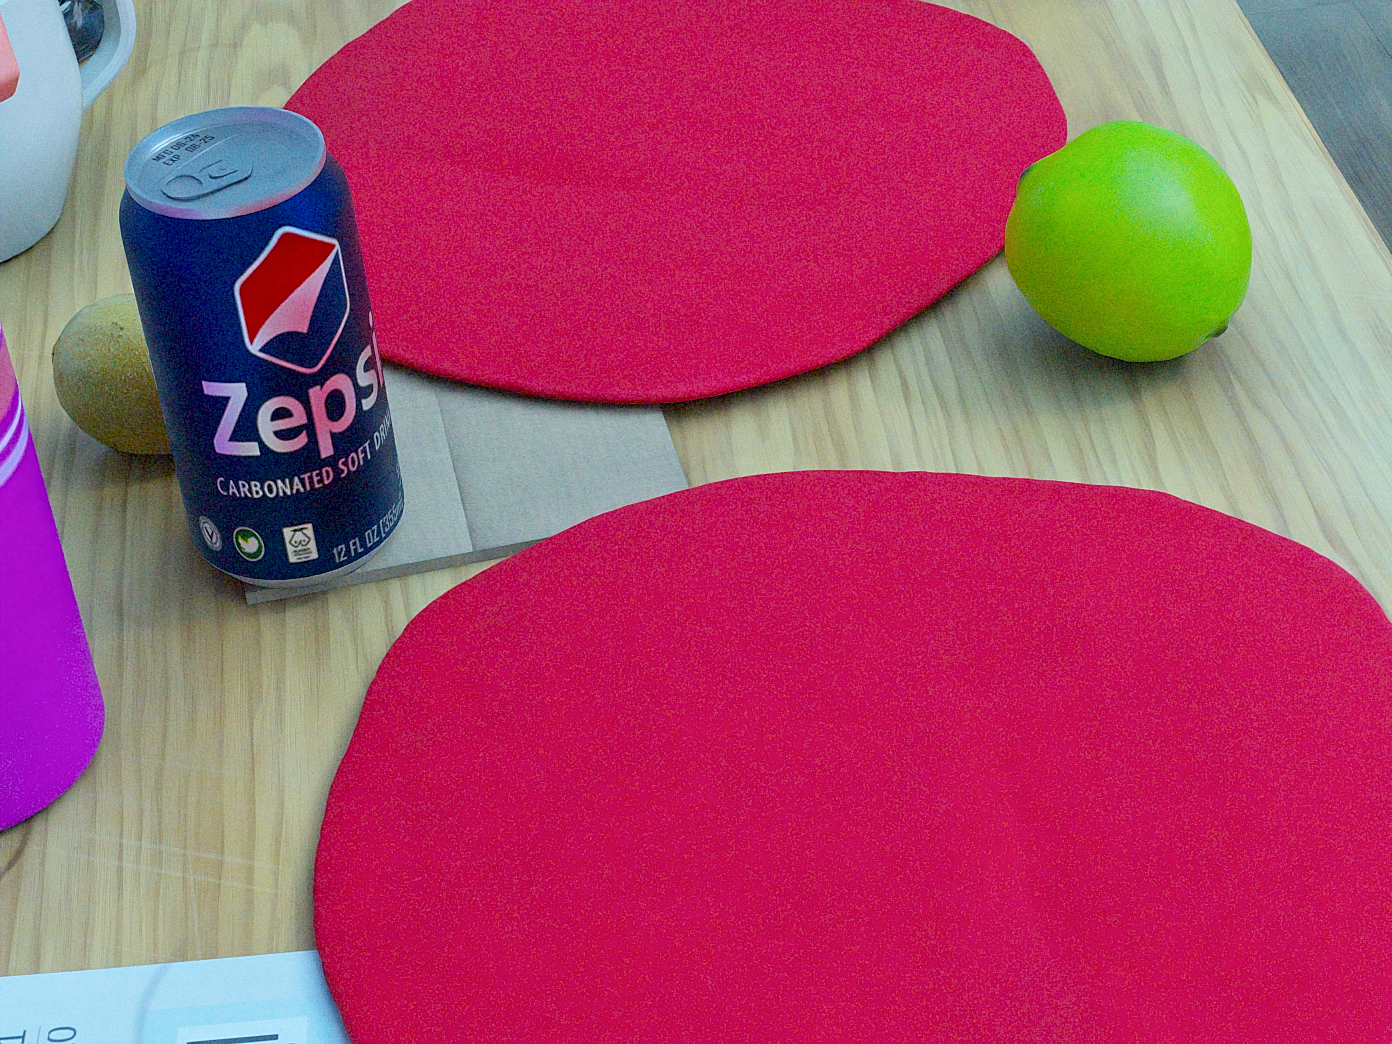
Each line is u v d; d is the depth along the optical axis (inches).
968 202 35.14
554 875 26.31
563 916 25.90
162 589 30.81
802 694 28.04
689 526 30.35
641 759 27.42
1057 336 33.35
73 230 36.98
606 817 26.86
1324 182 35.61
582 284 34.06
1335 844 25.98
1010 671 28.21
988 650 28.48
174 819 27.88
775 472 31.65
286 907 26.79
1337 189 35.45
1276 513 30.40
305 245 27.88
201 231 27.56
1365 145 92.10
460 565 30.75
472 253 34.82
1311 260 34.23
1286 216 35.05
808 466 31.69
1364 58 96.60
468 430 32.46
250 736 28.77
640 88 37.93
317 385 28.77
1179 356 32.84
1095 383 32.54
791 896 25.87
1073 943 25.38
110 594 30.80
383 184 36.37
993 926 25.51
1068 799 26.76
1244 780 26.69
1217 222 31.36
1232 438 31.51
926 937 25.40
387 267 34.70
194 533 30.39
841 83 37.65
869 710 27.83
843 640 28.67
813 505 30.50
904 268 34.07
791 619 28.95
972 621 28.86
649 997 25.03
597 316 33.49
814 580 29.43
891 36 38.75
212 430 28.95
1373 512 30.28
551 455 31.95
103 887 27.19
